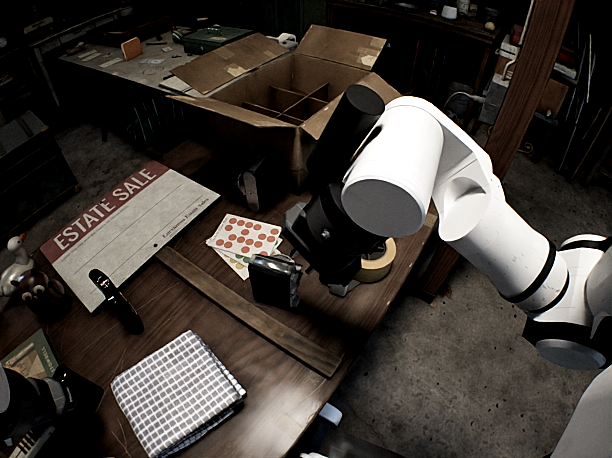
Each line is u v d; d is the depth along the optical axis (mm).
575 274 255
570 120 2231
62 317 587
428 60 2800
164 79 1352
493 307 1364
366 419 1083
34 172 1639
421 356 1238
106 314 597
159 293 632
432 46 2688
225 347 558
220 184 850
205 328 583
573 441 62
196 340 494
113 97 2930
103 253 672
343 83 943
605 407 56
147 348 553
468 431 1012
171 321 591
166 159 933
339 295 626
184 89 1226
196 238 728
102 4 2802
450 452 968
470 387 1129
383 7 2102
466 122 2328
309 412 480
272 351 553
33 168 1628
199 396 442
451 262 1174
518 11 1995
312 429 894
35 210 1749
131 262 656
